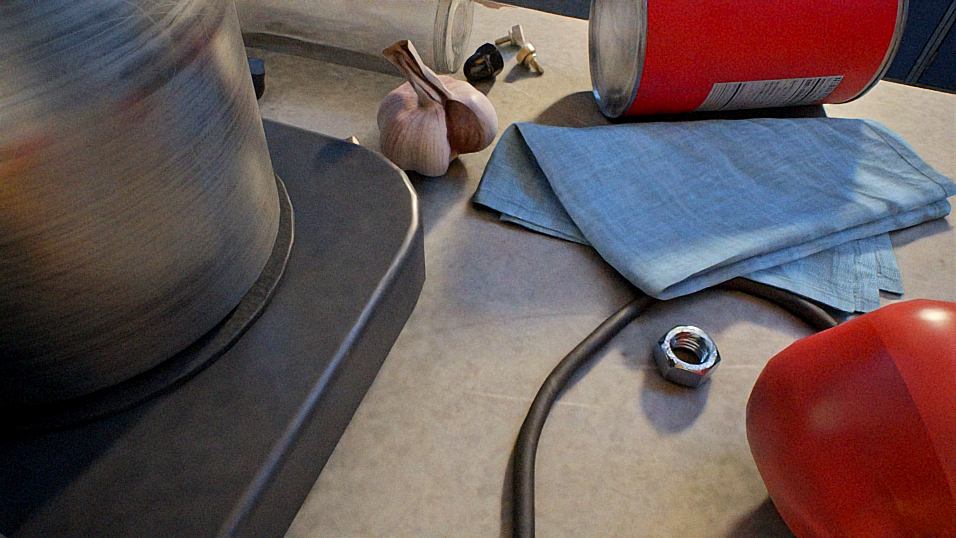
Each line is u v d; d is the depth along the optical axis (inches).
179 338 7.57
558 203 12.17
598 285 11.11
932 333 6.66
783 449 7.19
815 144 12.75
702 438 9.28
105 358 7.05
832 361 7.17
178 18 5.99
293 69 15.25
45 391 7.05
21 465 7.11
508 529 8.39
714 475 8.93
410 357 10.08
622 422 9.42
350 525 8.39
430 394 9.66
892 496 6.29
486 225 12.00
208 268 7.40
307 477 8.09
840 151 12.69
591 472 8.92
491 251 11.58
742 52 12.19
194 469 7.11
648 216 11.76
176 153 6.30
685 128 12.98
